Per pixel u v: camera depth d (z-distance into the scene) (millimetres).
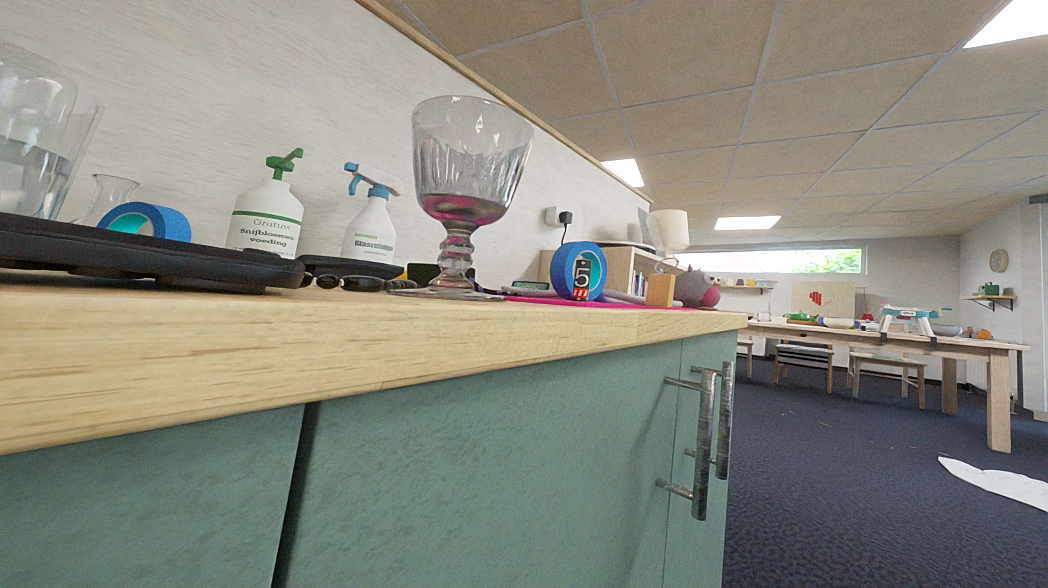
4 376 53
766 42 1276
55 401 56
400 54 674
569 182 1144
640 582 294
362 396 106
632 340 235
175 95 441
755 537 938
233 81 484
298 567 94
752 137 1989
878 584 802
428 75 723
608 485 240
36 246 63
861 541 952
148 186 426
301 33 545
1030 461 1622
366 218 536
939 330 2248
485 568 150
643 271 1342
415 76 700
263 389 77
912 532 1009
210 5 464
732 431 1743
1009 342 2605
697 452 296
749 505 1090
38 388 55
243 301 75
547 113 1885
